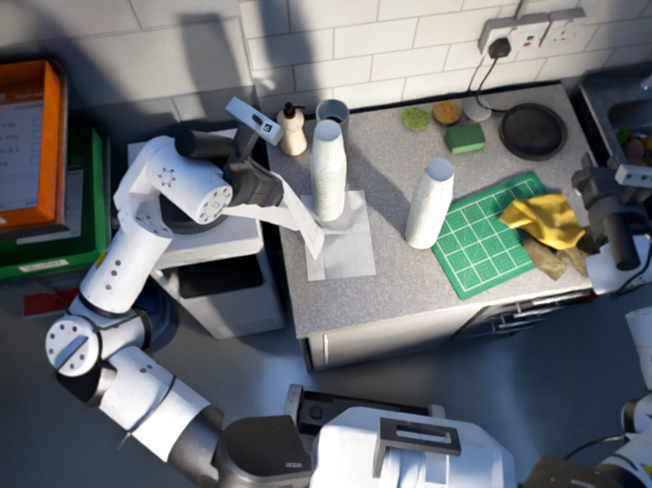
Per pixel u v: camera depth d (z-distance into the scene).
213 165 0.683
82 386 0.654
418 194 1.034
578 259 1.232
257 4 1.040
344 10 1.095
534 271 1.241
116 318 0.699
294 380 2.015
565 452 1.925
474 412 1.977
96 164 1.221
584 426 1.961
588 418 1.973
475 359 2.054
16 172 0.993
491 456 0.636
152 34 1.063
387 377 2.023
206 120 1.353
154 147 0.649
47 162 0.965
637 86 1.491
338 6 1.082
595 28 1.294
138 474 1.881
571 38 1.265
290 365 2.037
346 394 1.997
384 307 1.203
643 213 0.838
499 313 1.624
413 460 0.531
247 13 1.056
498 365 2.046
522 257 1.251
